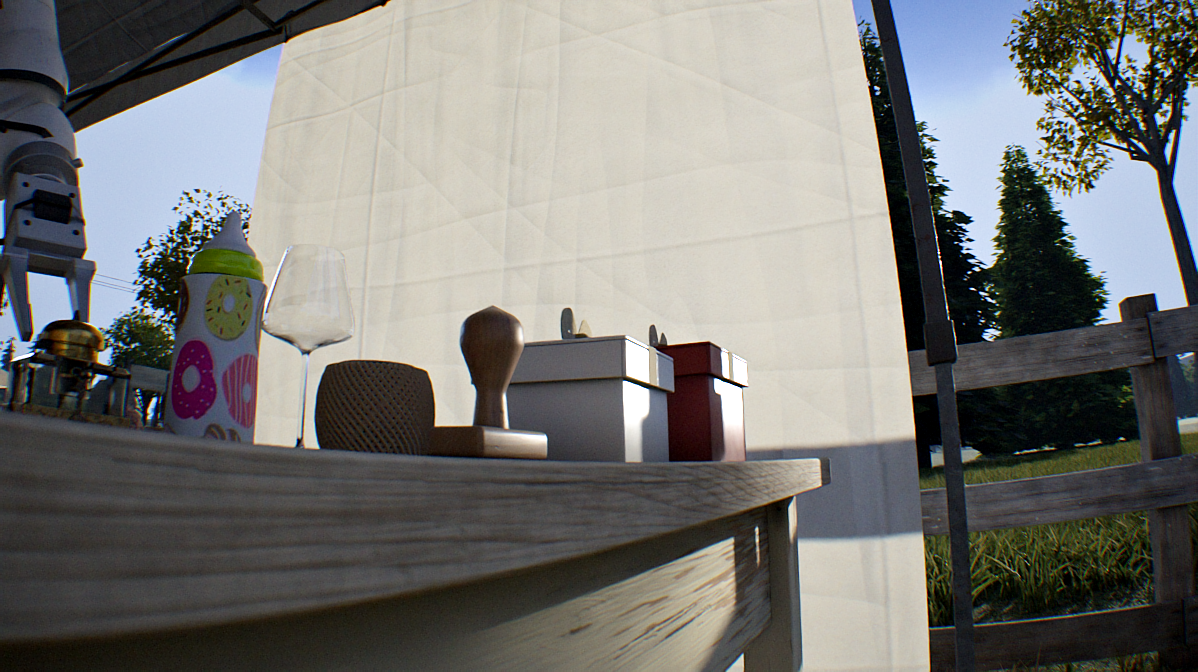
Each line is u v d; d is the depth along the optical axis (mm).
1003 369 2029
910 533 959
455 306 1365
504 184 1407
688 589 424
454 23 1618
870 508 987
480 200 1416
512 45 1513
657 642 364
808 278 1136
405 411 455
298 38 1812
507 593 244
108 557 72
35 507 65
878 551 964
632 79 1384
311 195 1615
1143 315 1932
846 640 938
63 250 539
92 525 71
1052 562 2930
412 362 1371
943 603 2730
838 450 1031
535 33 1501
